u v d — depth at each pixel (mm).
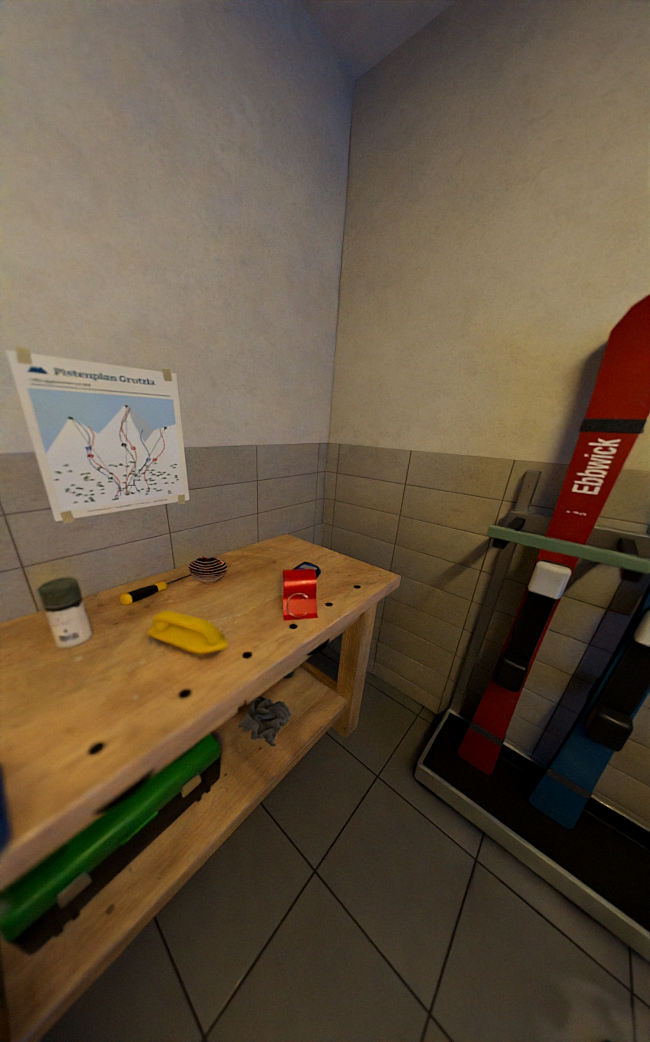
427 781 958
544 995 637
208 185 695
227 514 999
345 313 1076
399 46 793
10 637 608
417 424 1007
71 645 588
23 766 389
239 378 890
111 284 623
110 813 632
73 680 516
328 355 1121
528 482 817
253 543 1122
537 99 662
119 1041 573
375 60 827
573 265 689
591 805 905
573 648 874
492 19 676
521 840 797
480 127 732
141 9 543
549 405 776
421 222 859
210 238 729
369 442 1141
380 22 749
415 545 1121
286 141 791
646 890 761
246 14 654
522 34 653
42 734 428
